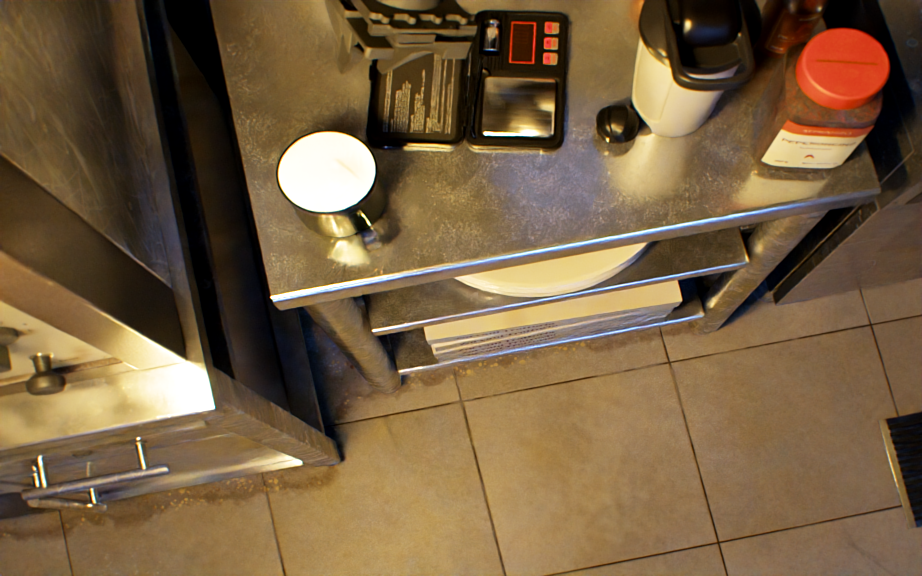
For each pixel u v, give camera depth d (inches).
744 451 78.69
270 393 67.39
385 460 78.89
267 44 46.80
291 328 73.72
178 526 78.37
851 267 65.36
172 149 50.92
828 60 38.63
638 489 78.38
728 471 78.50
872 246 60.46
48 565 78.04
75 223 33.25
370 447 79.04
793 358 79.61
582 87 46.35
